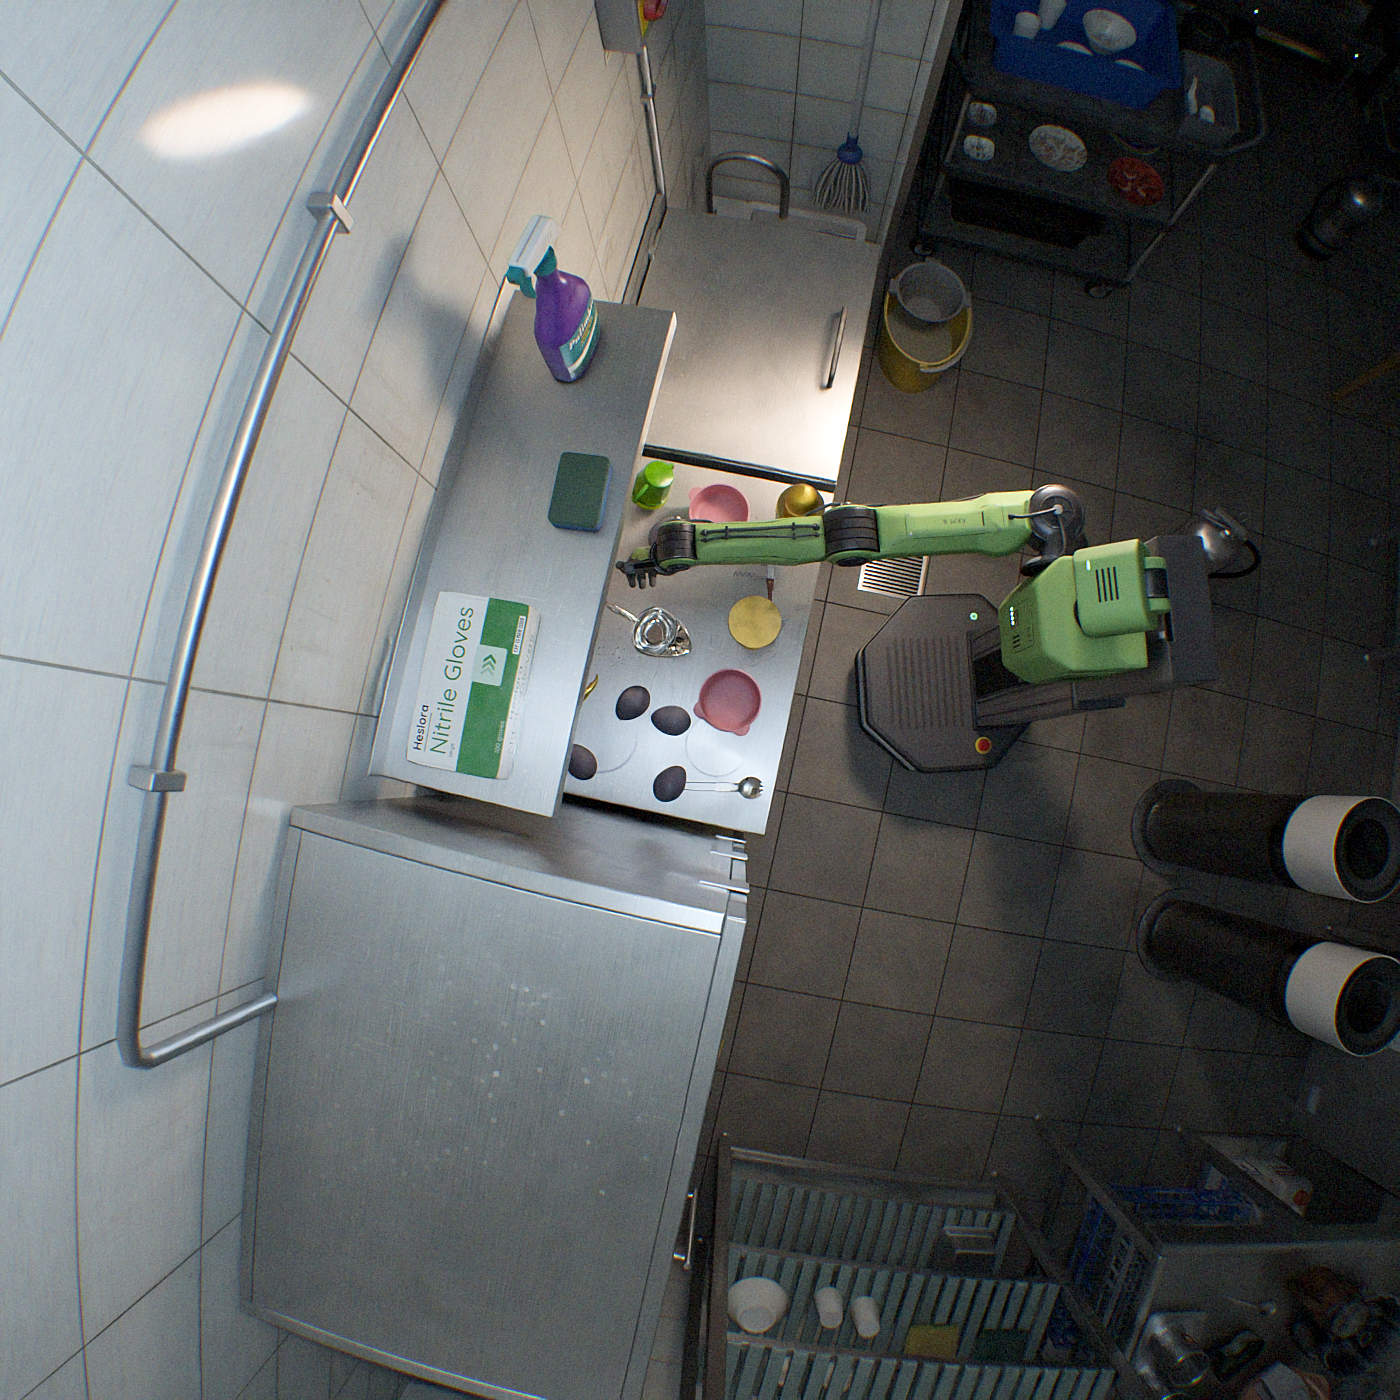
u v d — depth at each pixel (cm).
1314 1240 151.8
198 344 50.9
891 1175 228.6
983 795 250.3
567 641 102.8
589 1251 74.8
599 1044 77.0
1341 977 152.8
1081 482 259.8
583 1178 75.6
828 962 245.5
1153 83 168.8
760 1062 242.5
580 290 94.2
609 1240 75.0
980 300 265.9
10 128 29.1
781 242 172.3
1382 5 239.3
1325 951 164.8
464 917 78.1
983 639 216.3
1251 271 268.9
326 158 58.2
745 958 245.5
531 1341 73.6
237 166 48.3
